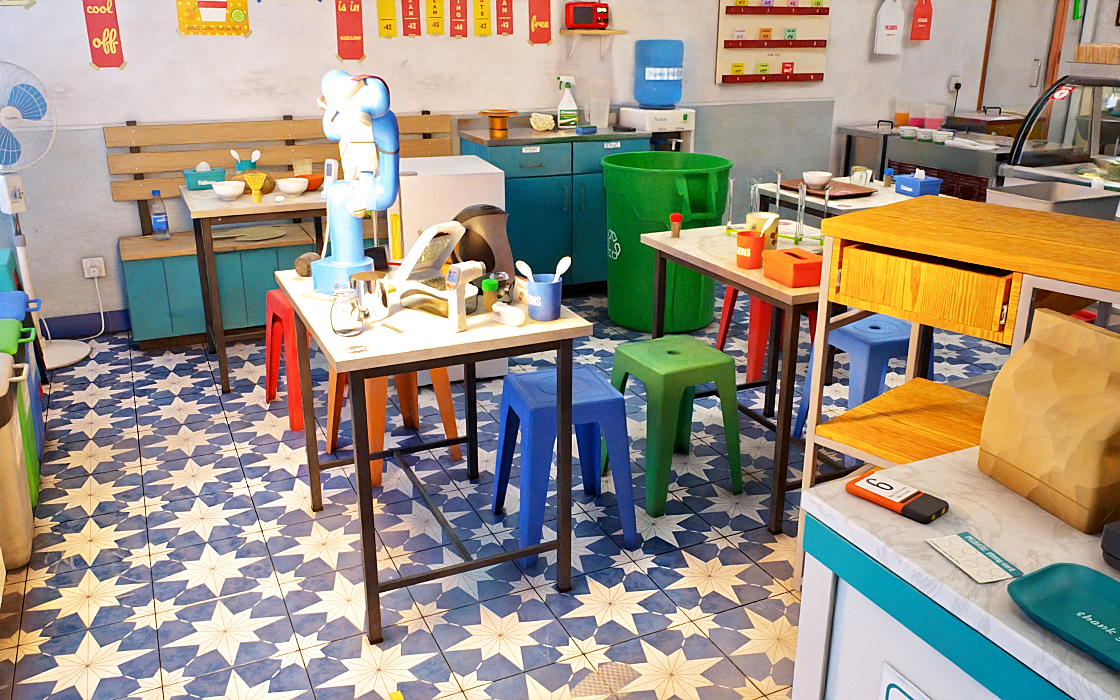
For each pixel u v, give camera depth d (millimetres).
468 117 4891
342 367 1972
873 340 3009
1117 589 889
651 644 2253
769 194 3953
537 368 4014
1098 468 987
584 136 4740
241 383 3826
